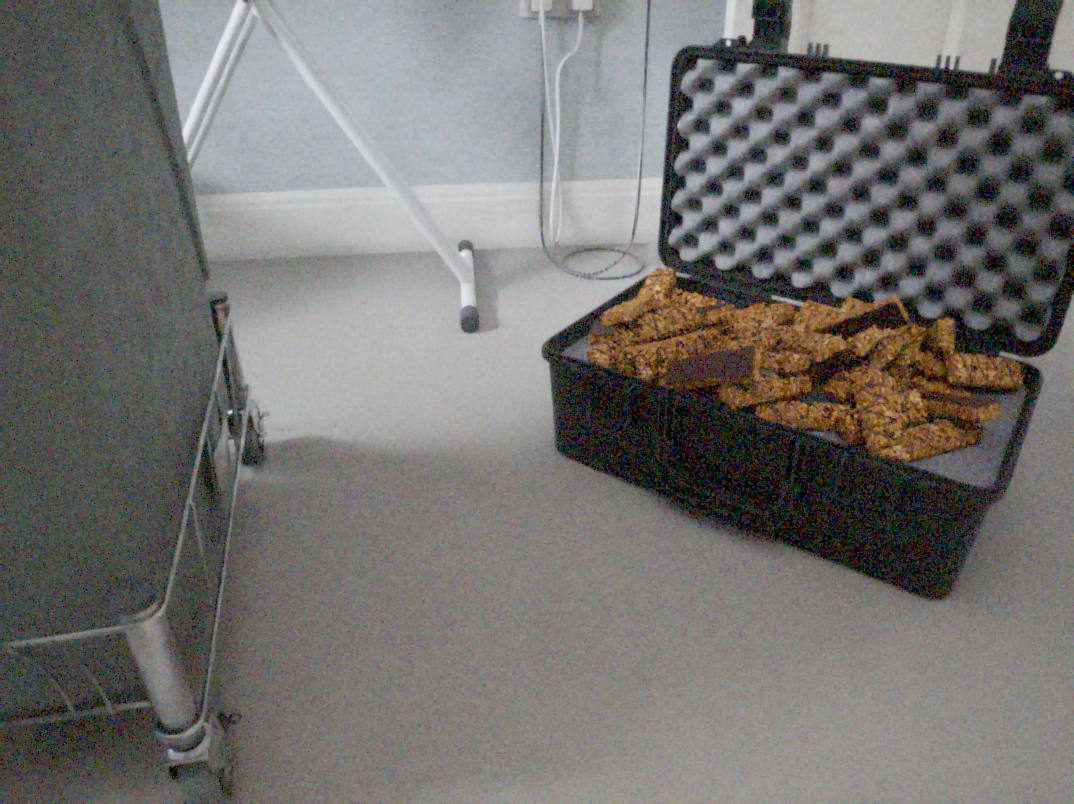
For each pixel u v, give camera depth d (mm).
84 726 673
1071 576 817
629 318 893
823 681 711
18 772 634
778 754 648
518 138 1549
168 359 610
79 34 469
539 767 641
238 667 729
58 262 420
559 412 971
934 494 730
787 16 927
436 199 1585
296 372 1205
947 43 1334
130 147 558
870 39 1318
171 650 511
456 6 1421
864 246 971
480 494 948
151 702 526
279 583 823
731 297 1081
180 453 620
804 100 934
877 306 877
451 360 1233
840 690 702
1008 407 858
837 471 780
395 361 1232
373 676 721
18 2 387
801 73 934
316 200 1565
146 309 564
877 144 921
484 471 987
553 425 1075
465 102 1507
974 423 799
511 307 1397
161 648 502
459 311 1385
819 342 840
